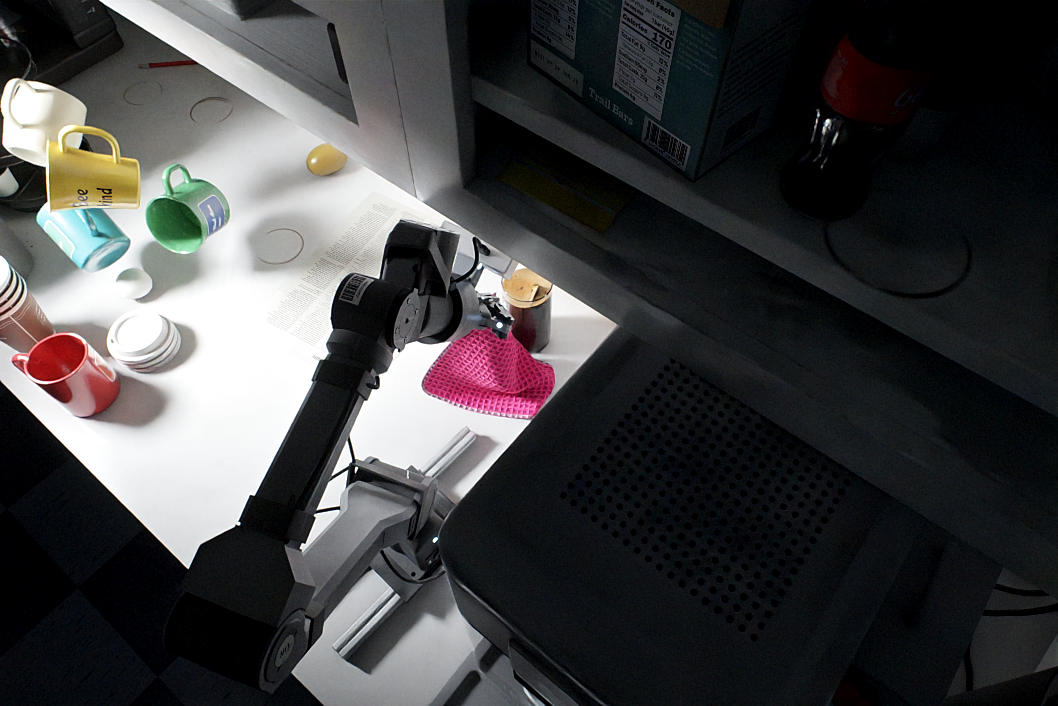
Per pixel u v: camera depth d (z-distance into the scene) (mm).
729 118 433
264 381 1065
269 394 1053
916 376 494
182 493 971
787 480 520
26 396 1050
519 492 514
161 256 1192
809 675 446
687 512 506
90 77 1439
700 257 550
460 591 518
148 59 1470
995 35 541
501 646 577
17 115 976
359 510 742
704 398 555
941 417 477
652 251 553
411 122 570
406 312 612
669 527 508
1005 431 472
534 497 512
